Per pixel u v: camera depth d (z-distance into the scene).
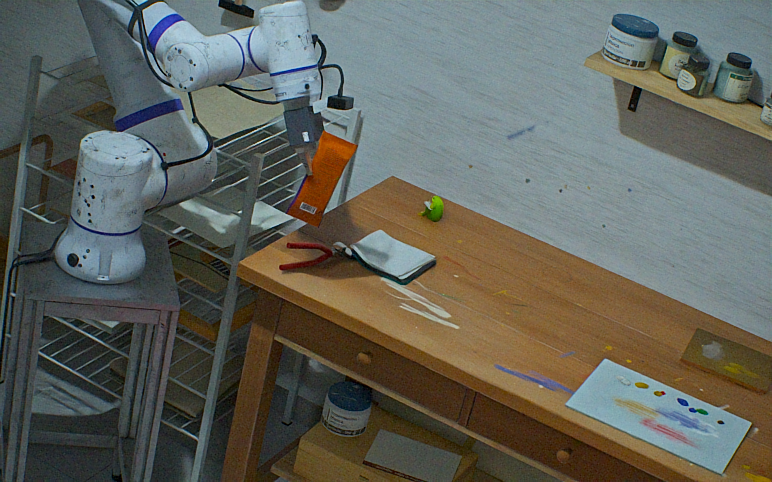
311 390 4.261
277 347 3.459
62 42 4.319
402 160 3.902
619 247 3.685
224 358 3.754
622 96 3.566
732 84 3.331
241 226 3.586
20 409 3.394
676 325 3.531
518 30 3.642
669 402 3.202
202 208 3.848
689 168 3.539
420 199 3.831
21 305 3.591
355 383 3.793
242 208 3.615
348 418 3.713
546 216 3.754
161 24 3.151
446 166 3.846
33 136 4.477
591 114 3.617
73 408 4.133
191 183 3.460
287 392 4.296
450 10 3.712
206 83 3.131
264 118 3.776
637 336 3.443
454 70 3.755
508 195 3.787
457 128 3.799
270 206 3.939
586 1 3.538
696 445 3.073
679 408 3.189
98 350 4.410
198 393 3.814
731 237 3.539
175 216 3.780
